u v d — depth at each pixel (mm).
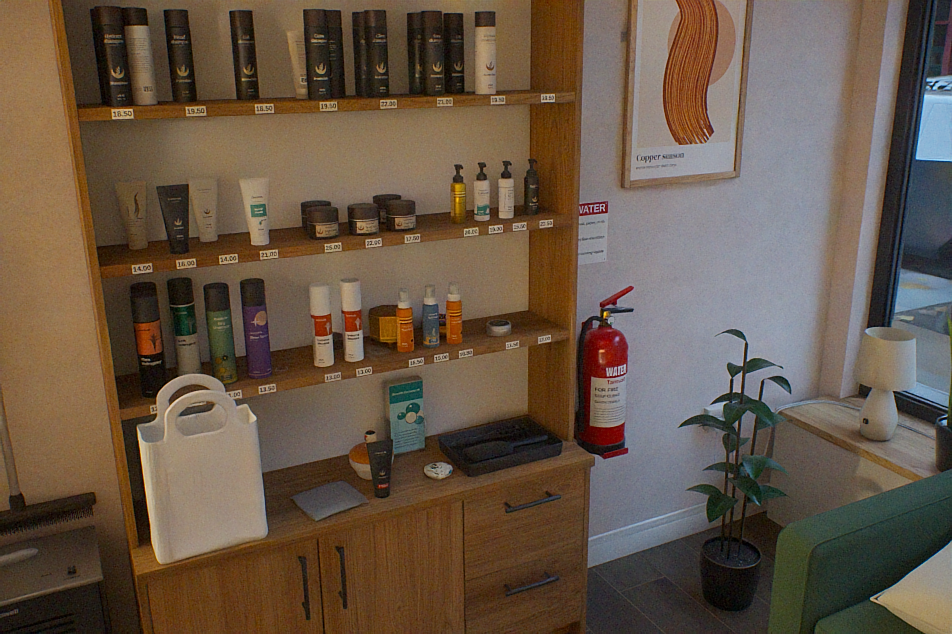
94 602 1878
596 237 2590
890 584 2128
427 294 2186
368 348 2213
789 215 2940
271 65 2025
